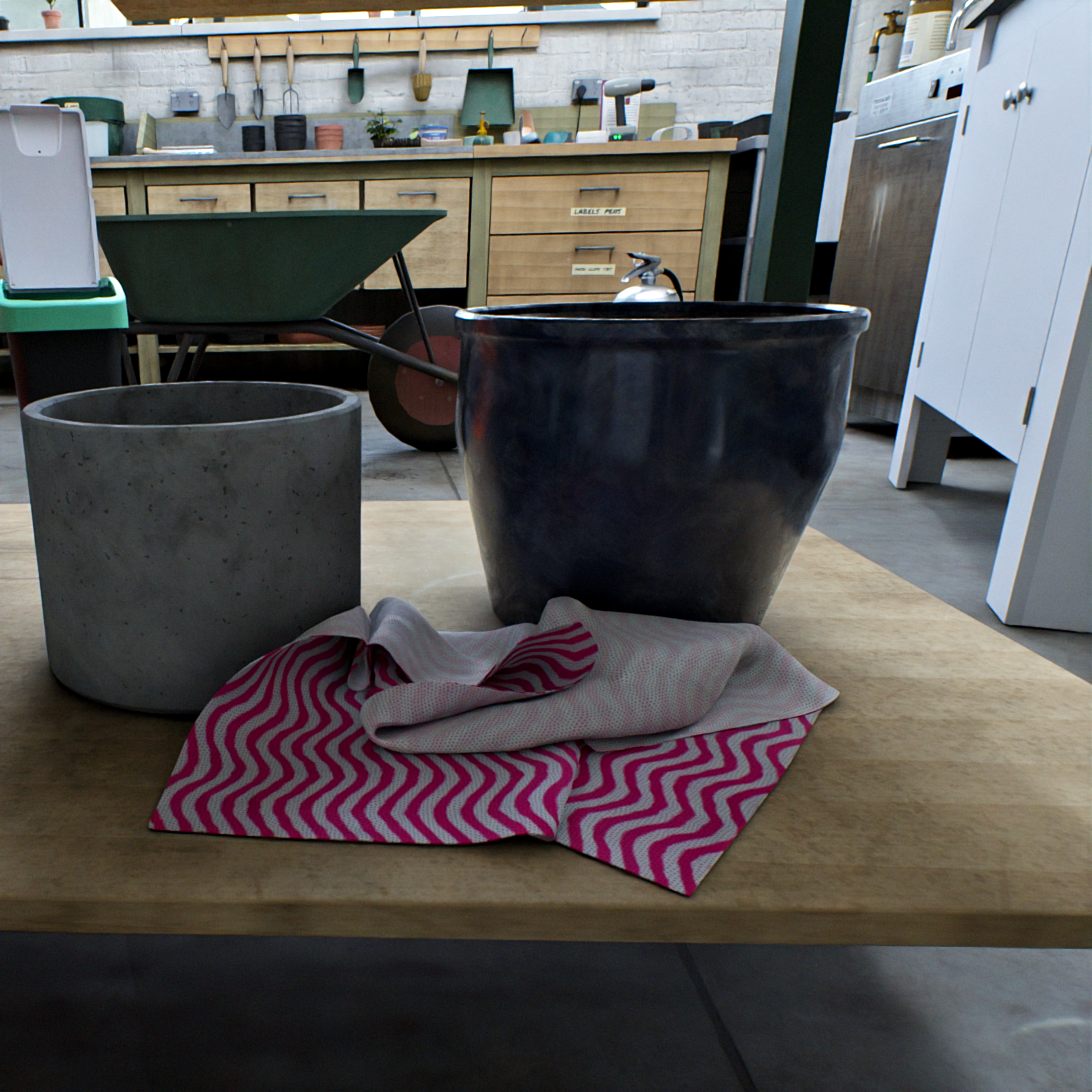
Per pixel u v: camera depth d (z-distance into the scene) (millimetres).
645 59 3921
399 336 2449
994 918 354
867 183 2559
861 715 504
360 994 656
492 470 563
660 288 2571
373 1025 629
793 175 830
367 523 900
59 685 562
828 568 742
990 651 581
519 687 523
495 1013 639
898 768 451
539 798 413
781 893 364
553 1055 604
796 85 807
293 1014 640
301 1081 589
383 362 2472
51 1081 591
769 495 510
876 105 2514
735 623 560
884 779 442
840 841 396
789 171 829
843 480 2129
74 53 4020
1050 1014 628
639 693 467
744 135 3445
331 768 458
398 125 4022
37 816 427
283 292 2231
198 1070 597
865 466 2265
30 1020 640
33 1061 606
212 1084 586
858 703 517
